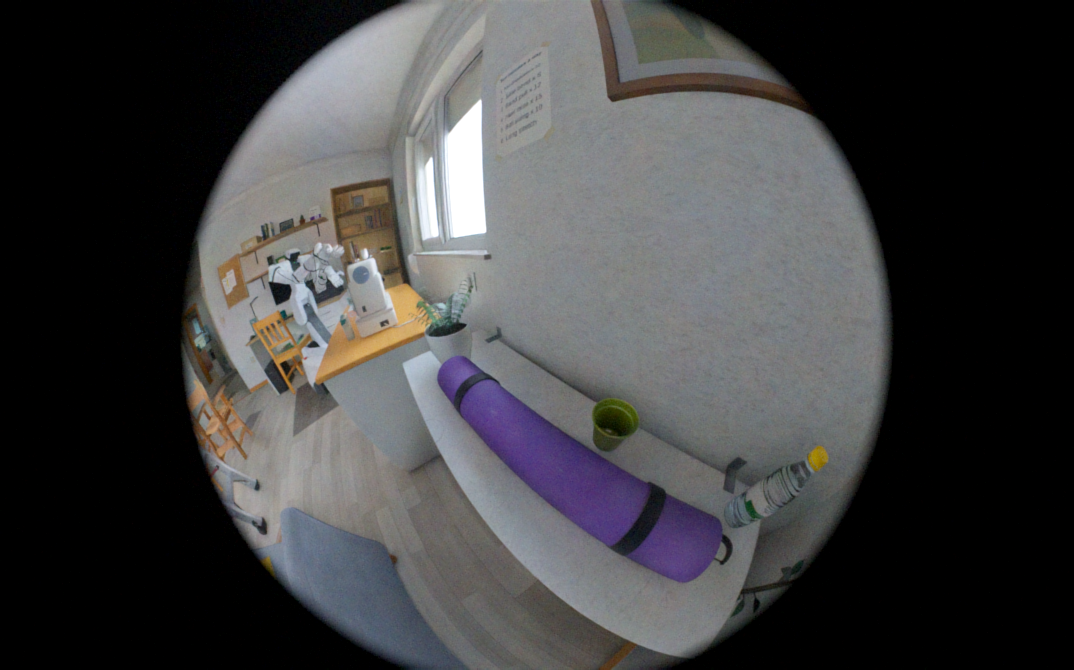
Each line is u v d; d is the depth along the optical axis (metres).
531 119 0.283
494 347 0.685
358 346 0.551
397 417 0.666
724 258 0.183
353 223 1.556
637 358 0.357
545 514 0.238
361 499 0.556
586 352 0.456
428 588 0.293
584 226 0.334
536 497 0.266
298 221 0.992
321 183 1.014
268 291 0.924
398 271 2.088
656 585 0.103
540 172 0.344
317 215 1.116
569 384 0.550
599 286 0.365
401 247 2.188
